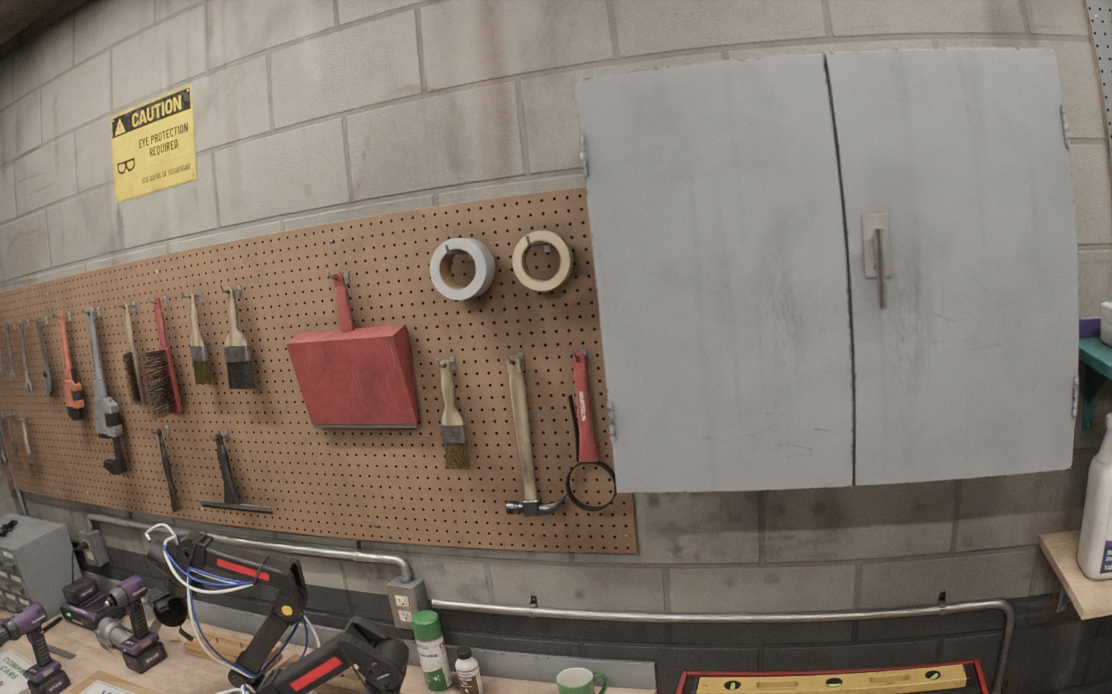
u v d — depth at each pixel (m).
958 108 0.920
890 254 0.992
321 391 1.613
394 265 1.549
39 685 1.477
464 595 1.683
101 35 1.745
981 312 0.965
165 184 1.740
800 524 1.413
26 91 1.896
